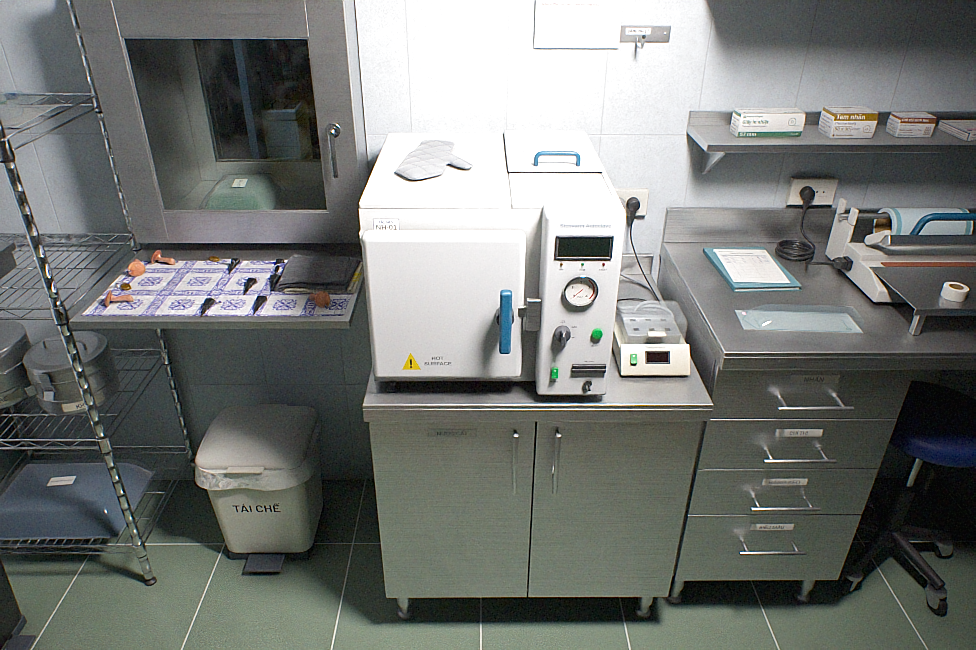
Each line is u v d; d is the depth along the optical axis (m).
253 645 1.900
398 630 1.941
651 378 1.593
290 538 2.099
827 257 1.923
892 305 1.687
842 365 1.521
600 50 1.763
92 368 1.868
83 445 2.378
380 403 1.507
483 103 1.826
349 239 1.851
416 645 1.902
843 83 1.809
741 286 1.739
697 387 1.563
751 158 1.904
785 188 1.948
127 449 2.389
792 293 1.738
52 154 1.883
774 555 1.792
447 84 1.801
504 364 1.474
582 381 1.475
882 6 1.718
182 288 1.700
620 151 1.892
